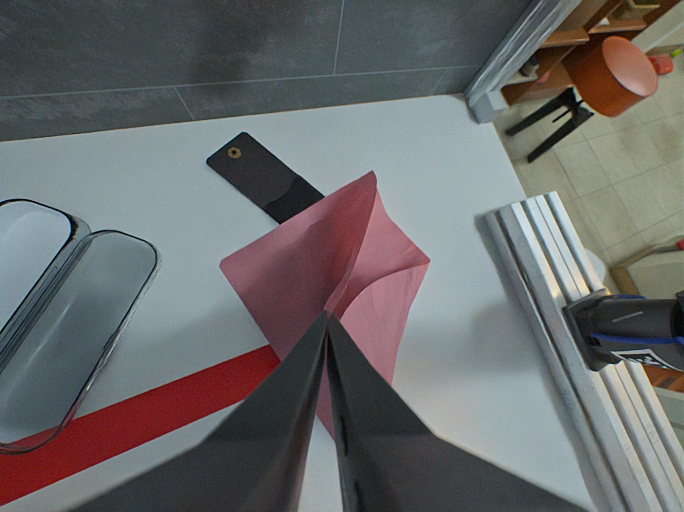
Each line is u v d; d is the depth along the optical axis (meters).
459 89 0.318
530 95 1.533
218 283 0.206
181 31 0.163
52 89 0.171
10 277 0.173
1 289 0.170
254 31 0.177
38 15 0.135
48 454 0.159
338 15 0.185
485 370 0.243
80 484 0.160
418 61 0.252
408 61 0.248
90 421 0.168
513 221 0.249
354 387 0.054
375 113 0.284
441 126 0.303
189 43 0.171
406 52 0.236
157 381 0.181
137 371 0.180
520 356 0.256
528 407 0.245
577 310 0.228
